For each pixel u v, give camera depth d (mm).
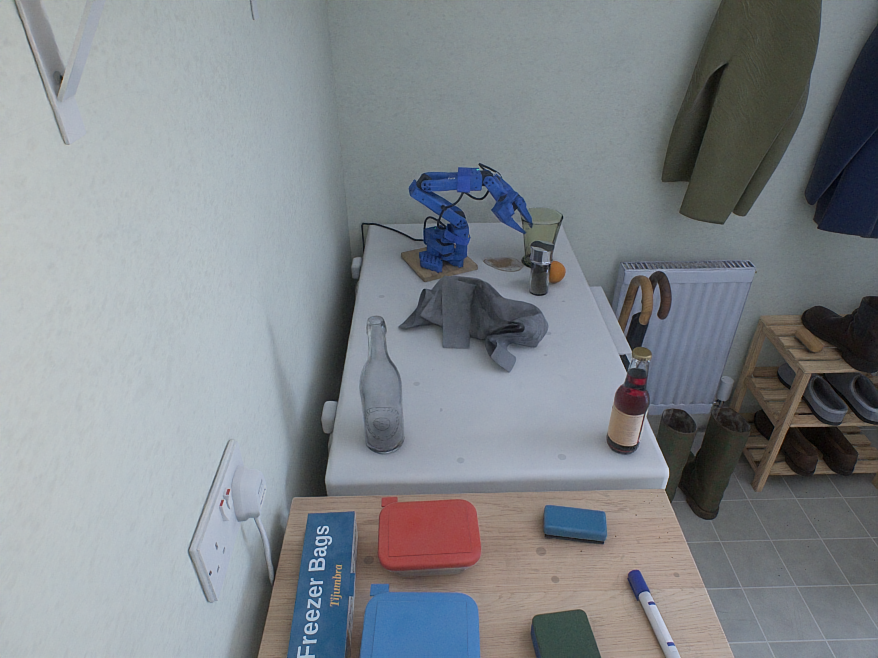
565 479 945
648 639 727
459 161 1661
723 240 1816
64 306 386
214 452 647
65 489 384
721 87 1457
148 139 507
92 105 423
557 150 1651
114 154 452
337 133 1579
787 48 1392
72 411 393
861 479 2034
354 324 1280
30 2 352
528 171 1682
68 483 387
